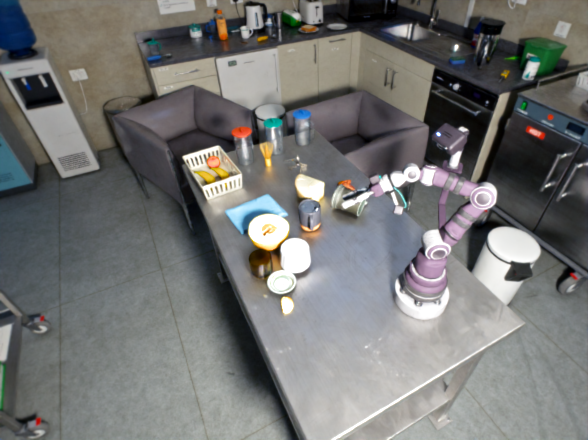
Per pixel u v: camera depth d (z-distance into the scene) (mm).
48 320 2129
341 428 915
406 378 1006
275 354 1063
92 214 2825
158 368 1905
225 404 1767
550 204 2138
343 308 1176
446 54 2801
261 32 3290
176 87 2947
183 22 3211
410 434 1658
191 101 2787
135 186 3085
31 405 1777
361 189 1039
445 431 1665
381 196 1599
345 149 2536
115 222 2752
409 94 3105
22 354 1974
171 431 1682
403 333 1107
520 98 2094
